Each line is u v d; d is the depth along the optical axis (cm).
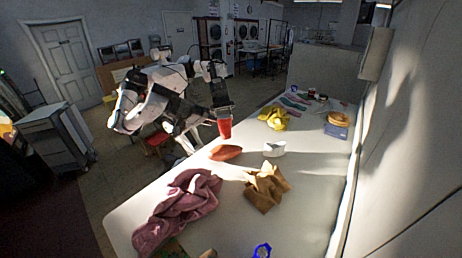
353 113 125.9
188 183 64.8
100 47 279.8
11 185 122.6
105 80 216.8
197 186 58.0
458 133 15.1
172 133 53.9
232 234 51.3
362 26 272.3
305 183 68.8
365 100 119.0
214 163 79.8
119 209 56.9
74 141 150.7
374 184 39.0
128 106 68.7
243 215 57.1
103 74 211.5
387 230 23.2
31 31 202.8
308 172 74.1
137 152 208.5
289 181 70.0
